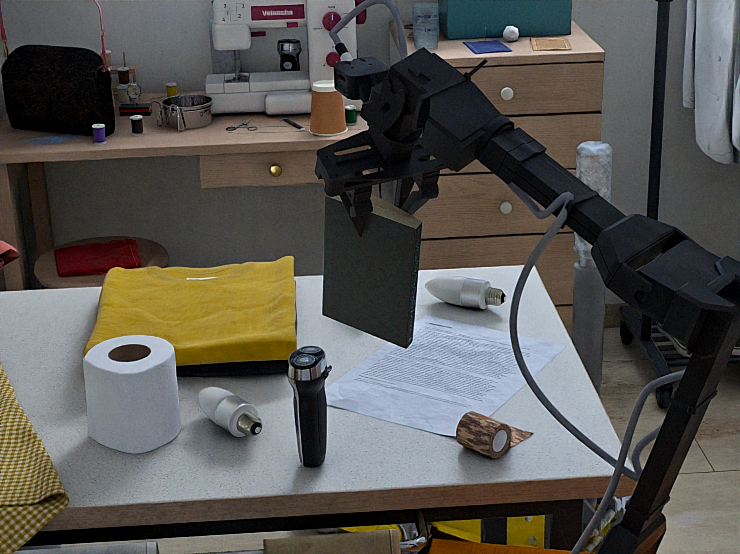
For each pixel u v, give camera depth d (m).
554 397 1.752
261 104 3.273
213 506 1.547
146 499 1.546
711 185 3.728
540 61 3.107
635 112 3.633
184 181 3.617
